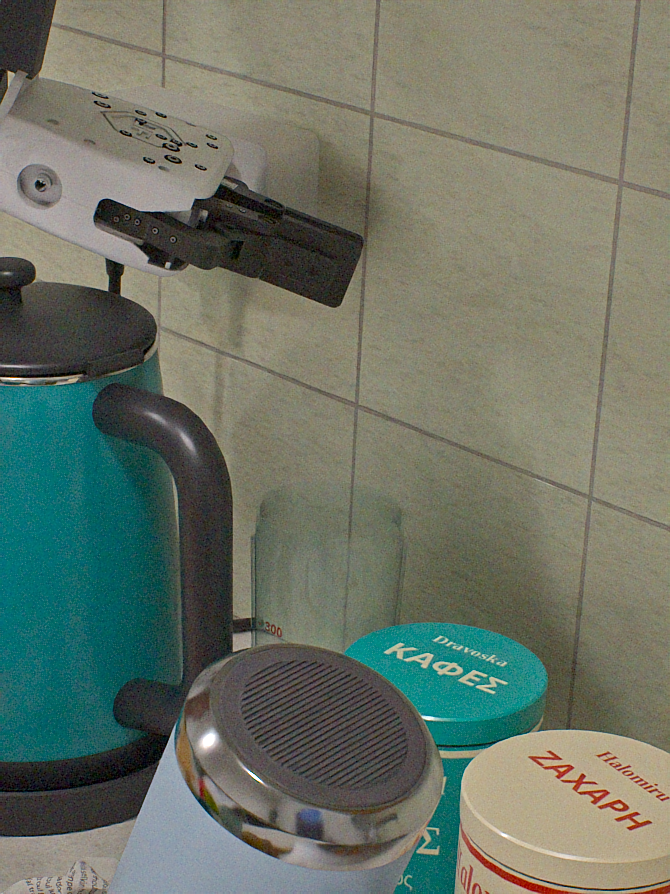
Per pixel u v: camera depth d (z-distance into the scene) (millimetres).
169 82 1186
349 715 668
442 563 1128
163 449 970
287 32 1115
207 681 664
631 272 1000
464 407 1092
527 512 1079
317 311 1148
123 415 985
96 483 1009
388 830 643
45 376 987
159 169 1003
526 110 1020
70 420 995
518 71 1018
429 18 1048
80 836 1039
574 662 1081
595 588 1060
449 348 1089
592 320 1022
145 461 1030
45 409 991
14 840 1034
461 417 1095
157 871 667
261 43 1130
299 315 1158
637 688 1057
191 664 994
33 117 1008
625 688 1062
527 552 1085
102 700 1038
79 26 1226
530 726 951
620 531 1041
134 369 1015
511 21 1014
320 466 1175
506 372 1067
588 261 1016
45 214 1011
